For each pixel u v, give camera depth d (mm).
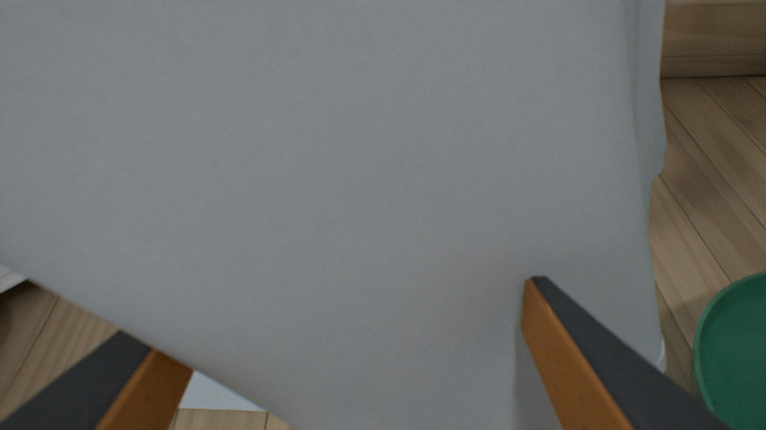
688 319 308
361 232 96
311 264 92
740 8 472
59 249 68
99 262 71
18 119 59
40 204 64
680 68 506
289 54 74
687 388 277
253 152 77
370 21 76
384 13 76
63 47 59
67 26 59
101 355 90
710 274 333
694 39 488
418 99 87
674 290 324
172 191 72
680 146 433
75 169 64
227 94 72
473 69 87
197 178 74
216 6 66
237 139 75
